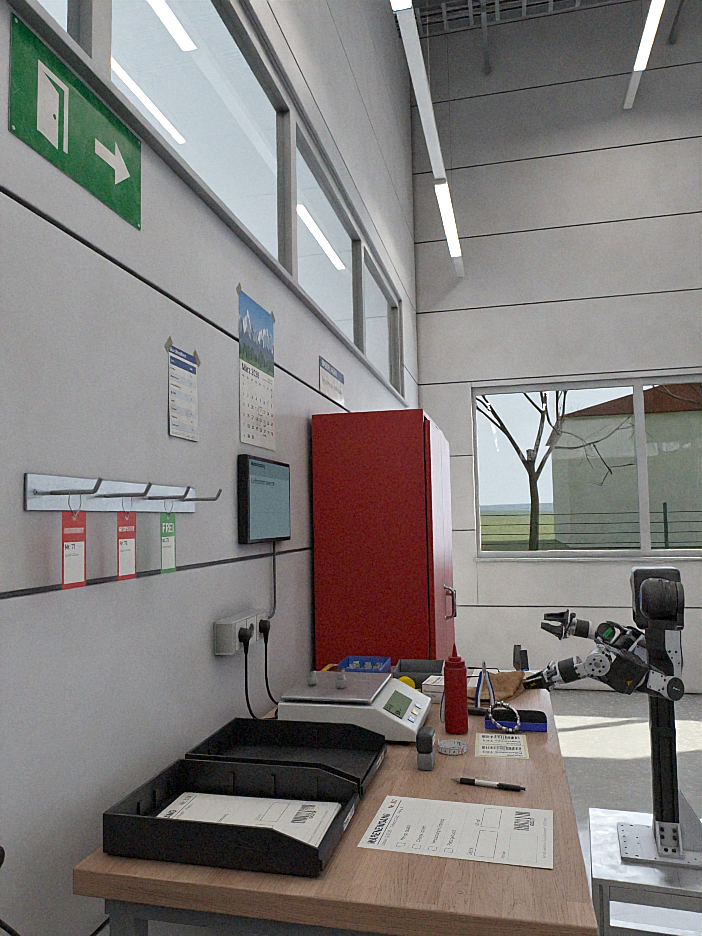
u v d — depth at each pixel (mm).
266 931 993
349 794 1233
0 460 1044
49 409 1160
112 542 1330
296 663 2412
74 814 1185
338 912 933
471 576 5759
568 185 5768
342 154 3401
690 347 5464
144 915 1040
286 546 2351
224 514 1853
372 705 1598
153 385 1505
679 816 1861
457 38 6074
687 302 5490
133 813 1149
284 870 997
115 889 1012
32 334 1124
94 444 1283
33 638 1101
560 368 5692
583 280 5692
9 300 1074
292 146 2683
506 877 982
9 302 1074
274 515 2147
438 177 4152
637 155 5650
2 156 1068
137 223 1457
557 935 866
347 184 3488
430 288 5993
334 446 2604
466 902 920
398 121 5364
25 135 1118
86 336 1270
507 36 5969
